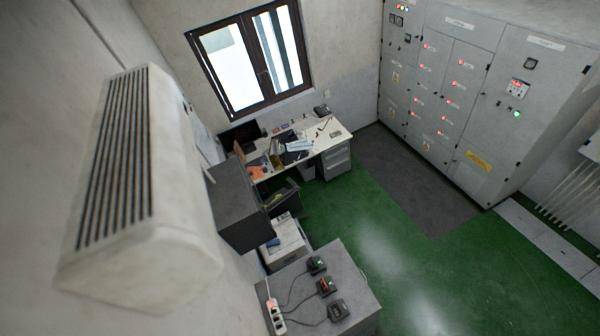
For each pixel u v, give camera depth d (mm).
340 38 2959
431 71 2658
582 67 1531
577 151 2122
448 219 2924
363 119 4087
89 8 1058
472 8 1996
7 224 360
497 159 2393
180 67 2416
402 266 2689
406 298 2489
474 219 2877
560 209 2562
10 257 344
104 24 1147
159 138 608
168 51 2286
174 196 506
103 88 831
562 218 2664
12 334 305
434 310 2383
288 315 1411
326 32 2835
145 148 568
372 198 3293
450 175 3118
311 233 3124
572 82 1610
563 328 2127
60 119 573
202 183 711
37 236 395
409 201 3164
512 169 2292
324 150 2999
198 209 562
